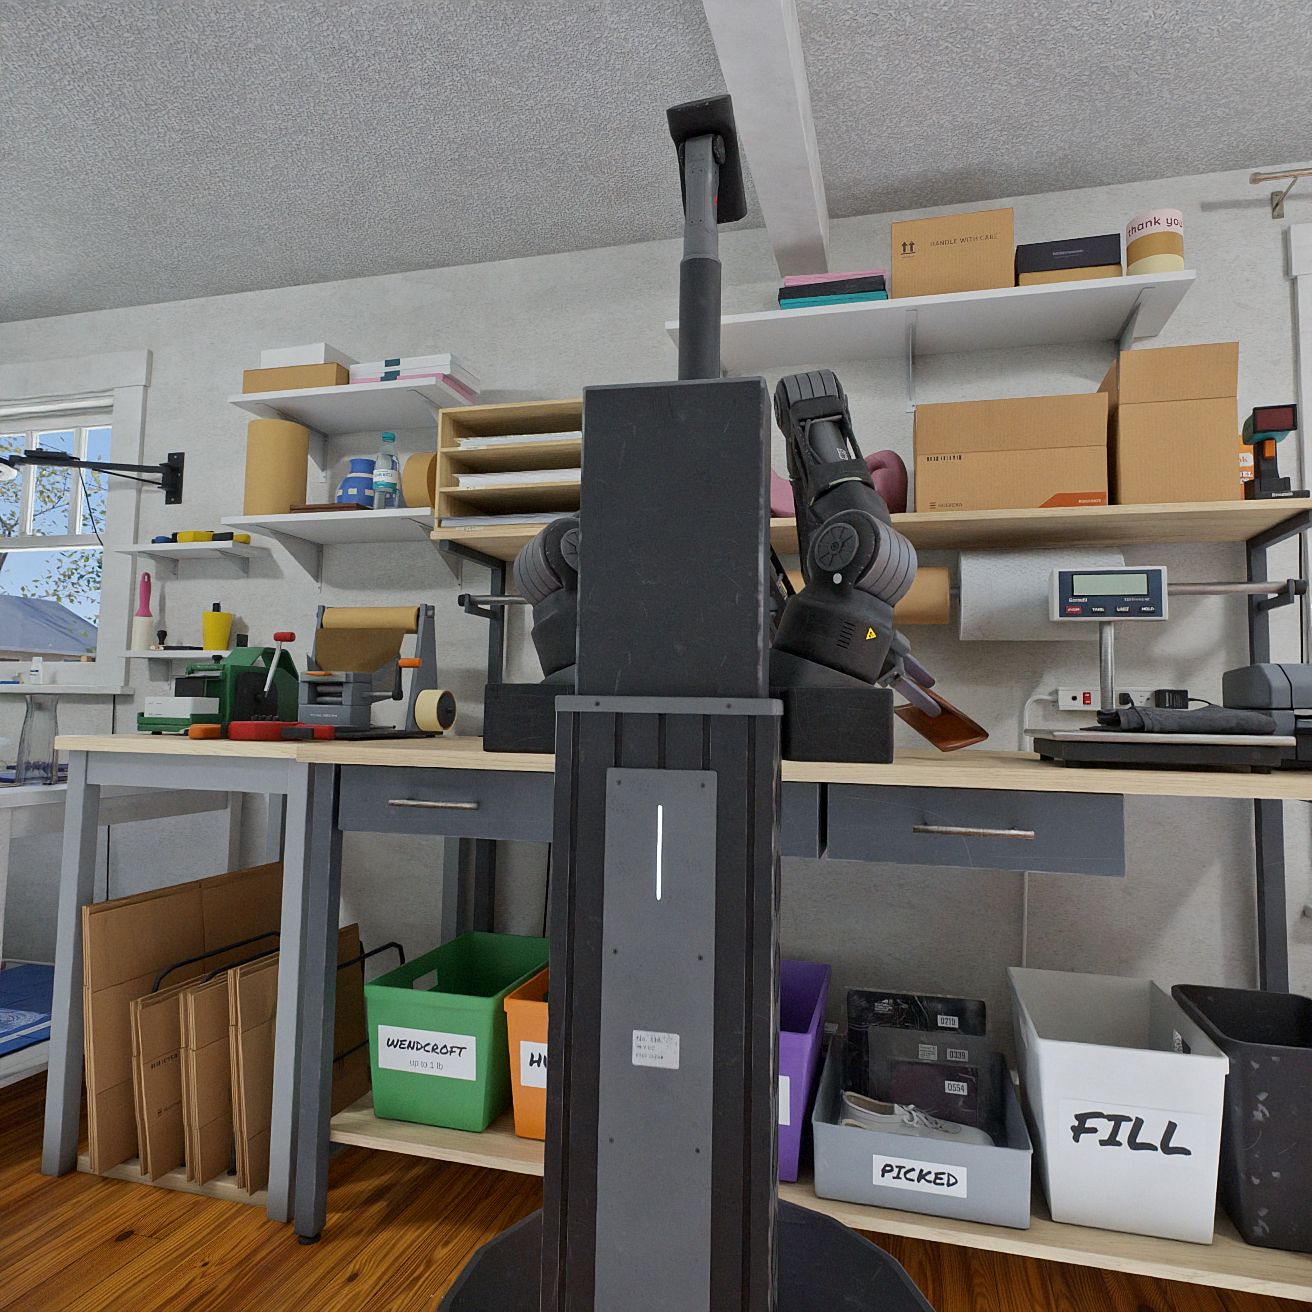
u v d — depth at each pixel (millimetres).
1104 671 1693
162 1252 1564
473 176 2105
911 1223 1379
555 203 2212
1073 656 2031
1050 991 1766
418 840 2423
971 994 2031
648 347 2362
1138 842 1967
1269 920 1817
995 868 1348
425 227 2333
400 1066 1683
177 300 2782
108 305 2825
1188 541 1953
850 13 1594
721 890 875
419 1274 1519
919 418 1825
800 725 960
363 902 2451
